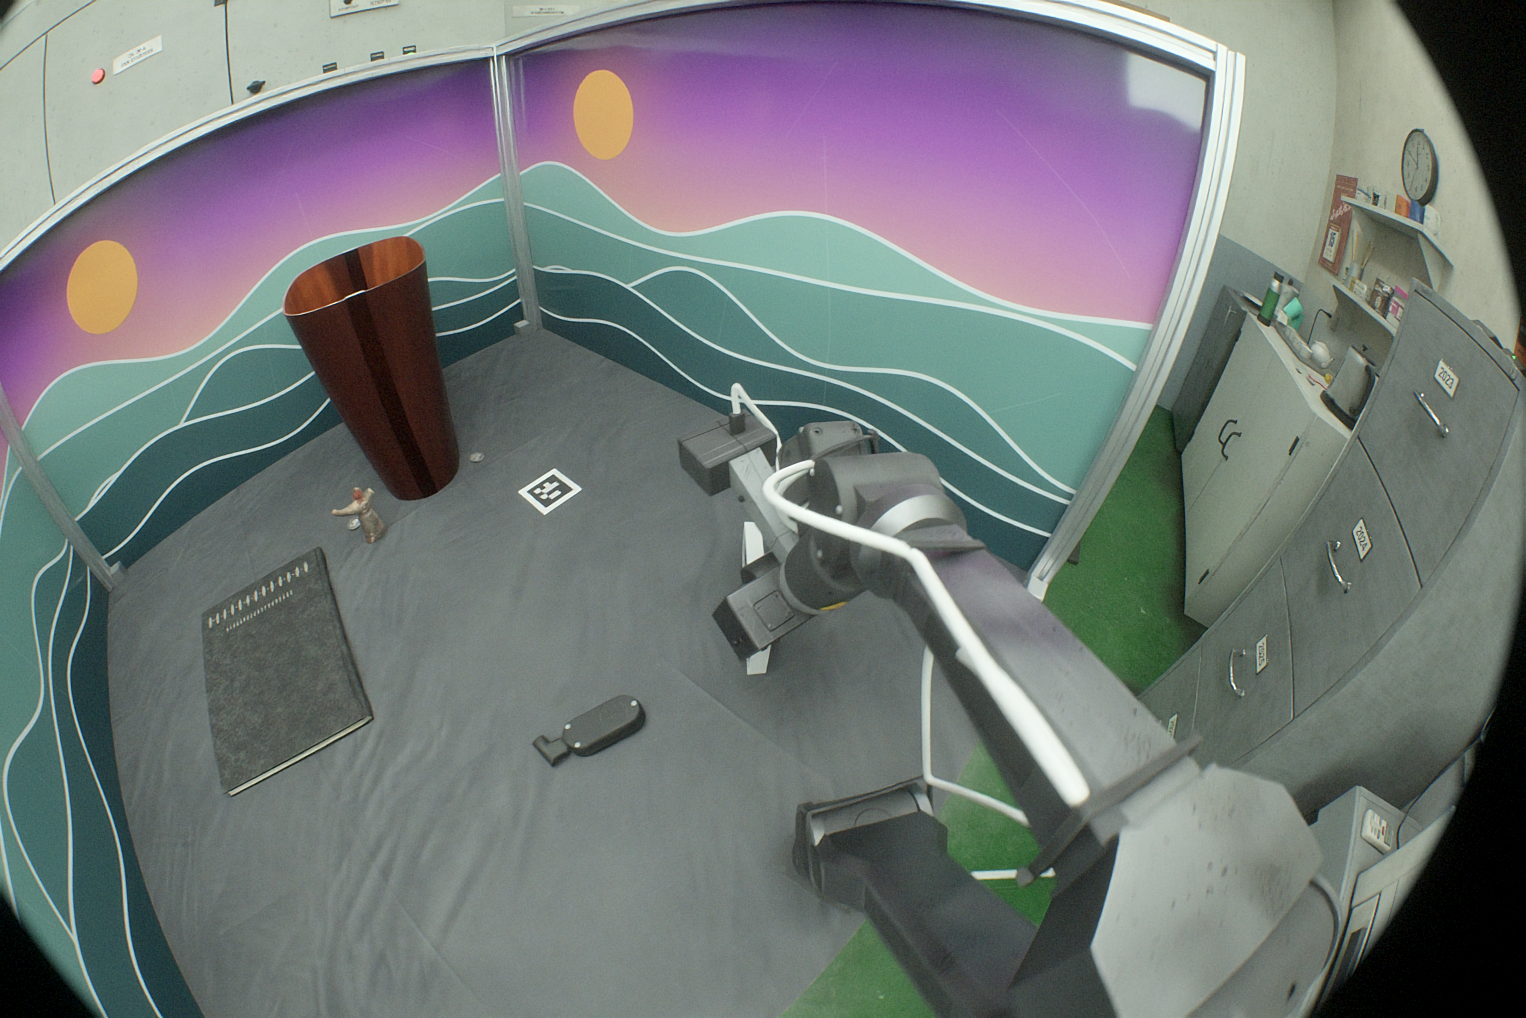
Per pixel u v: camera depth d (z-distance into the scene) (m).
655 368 0.920
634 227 0.771
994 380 0.510
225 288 0.572
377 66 0.572
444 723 0.445
